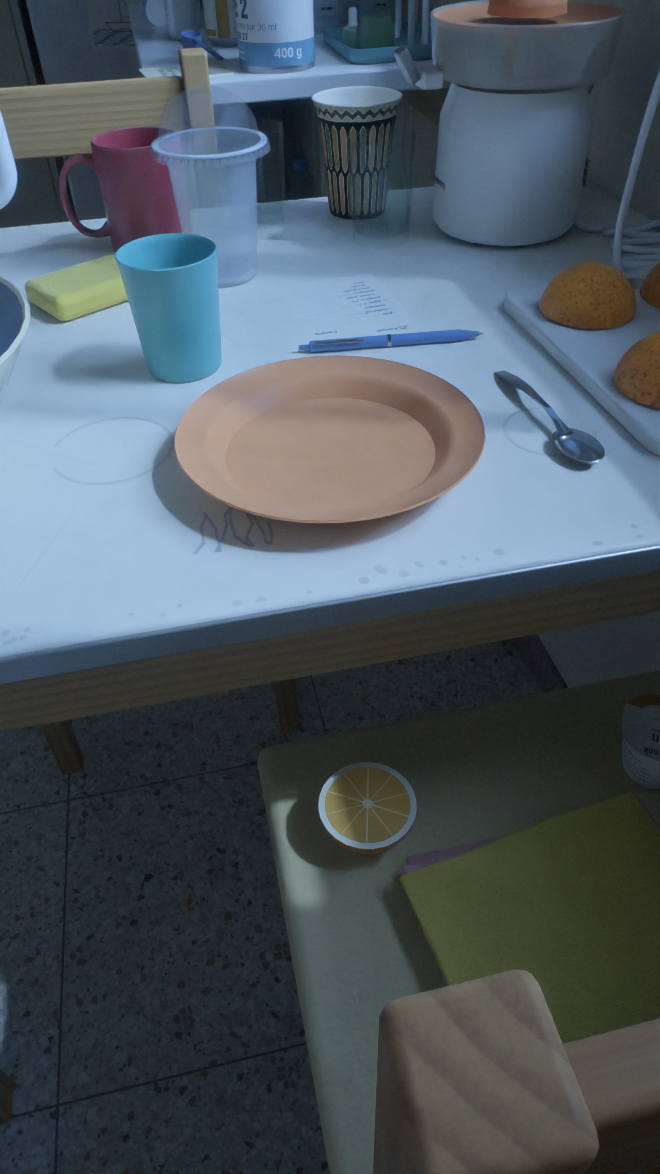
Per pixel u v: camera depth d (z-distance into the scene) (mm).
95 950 1004
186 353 556
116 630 389
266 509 425
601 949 515
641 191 824
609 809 589
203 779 1188
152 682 466
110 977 979
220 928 1020
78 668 394
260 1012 944
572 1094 135
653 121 786
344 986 525
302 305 662
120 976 979
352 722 1259
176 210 742
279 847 604
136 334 637
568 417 524
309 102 2357
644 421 495
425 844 600
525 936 523
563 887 547
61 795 1174
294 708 1210
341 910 564
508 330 623
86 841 1117
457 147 714
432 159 1415
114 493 474
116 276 671
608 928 525
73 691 457
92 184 2328
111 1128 861
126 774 1198
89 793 1175
